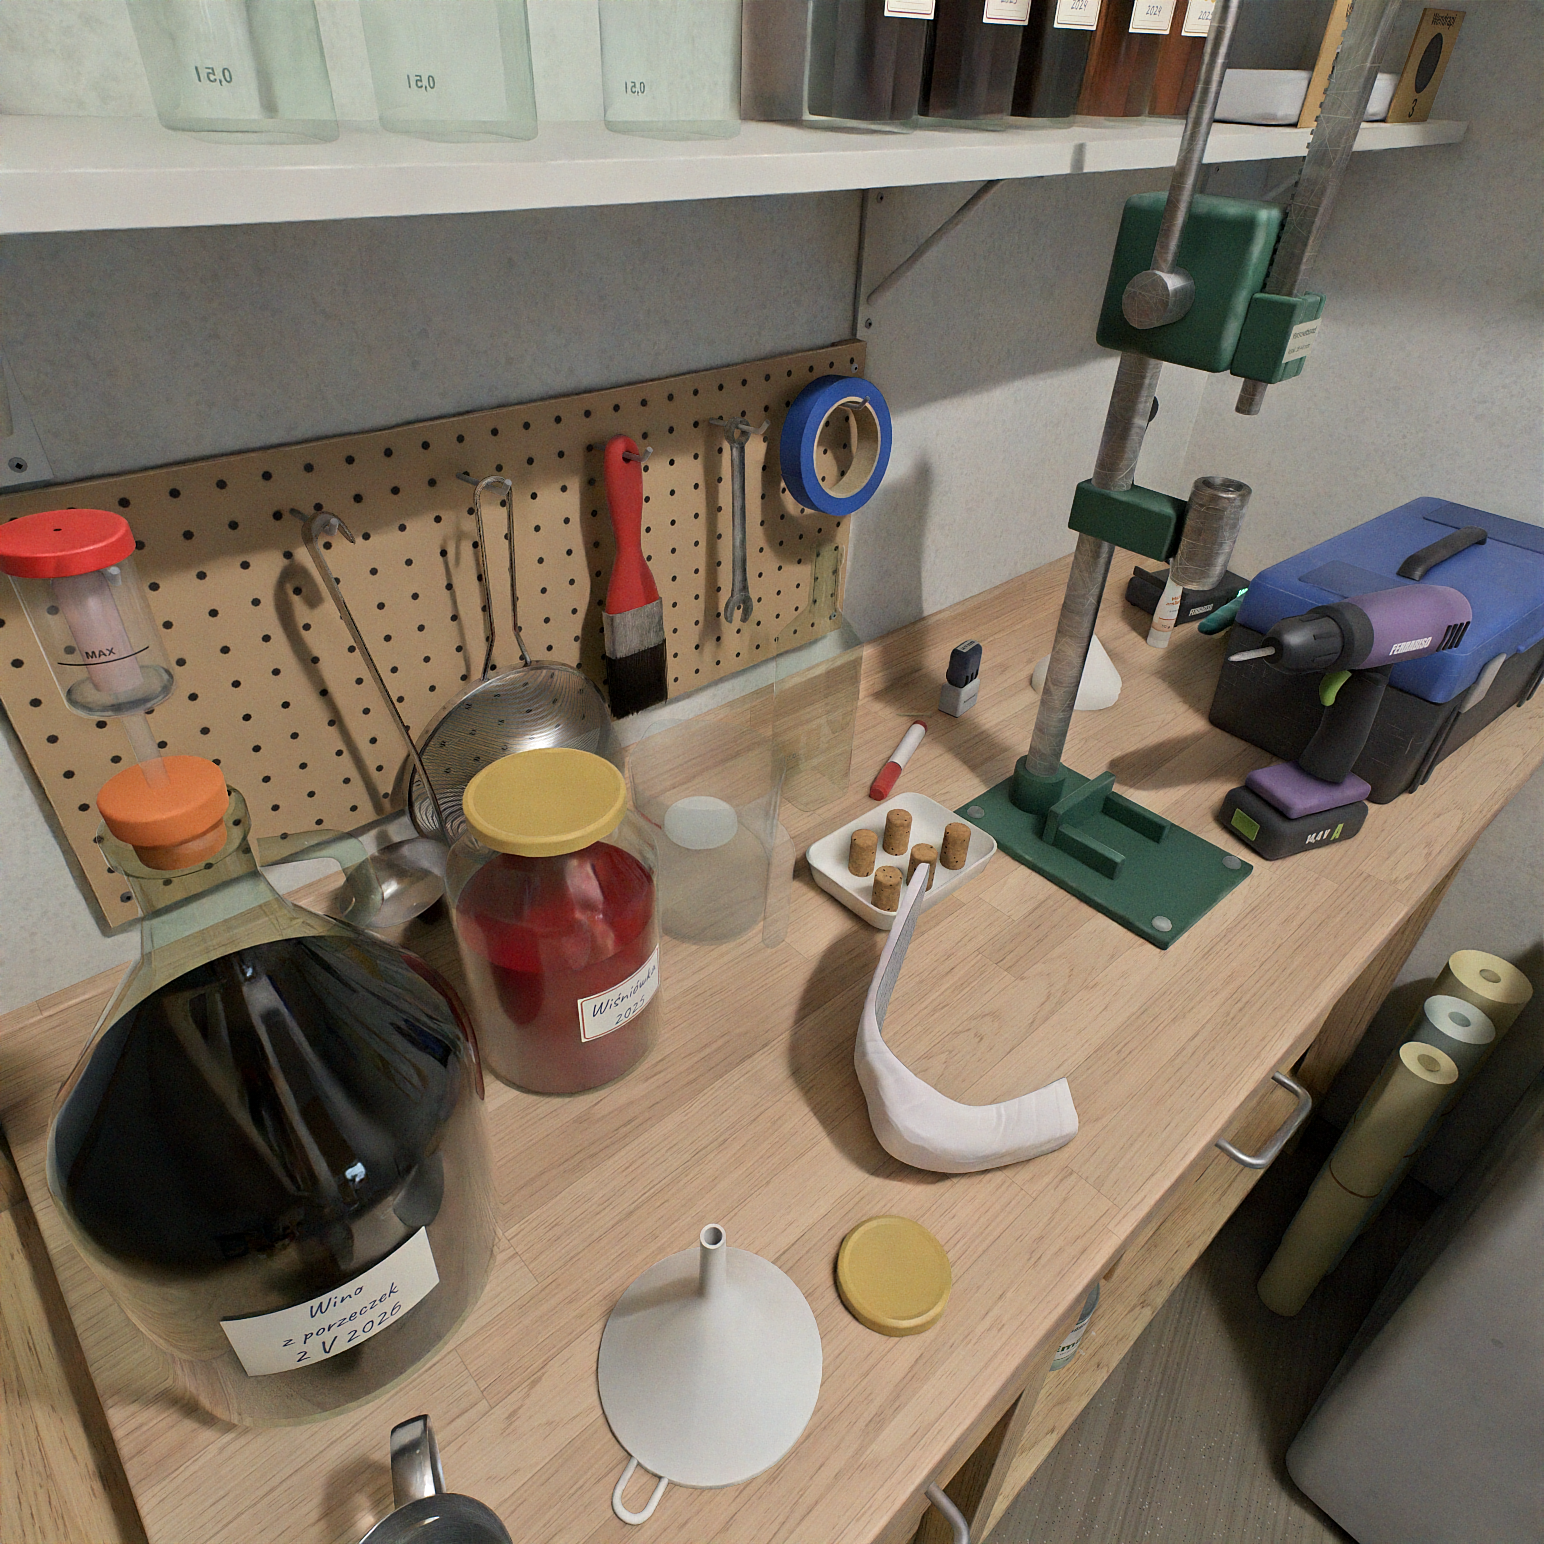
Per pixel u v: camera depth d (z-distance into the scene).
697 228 0.738
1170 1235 1.392
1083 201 1.026
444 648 0.735
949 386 1.015
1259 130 0.854
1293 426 1.322
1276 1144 0.787
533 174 0.444
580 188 0.461
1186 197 0.623
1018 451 1.151
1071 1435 1.338
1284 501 1.364
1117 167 0.718
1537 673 1.135
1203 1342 1.442
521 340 0.685
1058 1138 0.616
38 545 0.323
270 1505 0.497
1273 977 0.809
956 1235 0.621
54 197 0.342
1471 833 0.976
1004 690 1.157
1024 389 1.104
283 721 0.676
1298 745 1.042
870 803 0.972
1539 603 0.992
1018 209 0.965
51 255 0.503
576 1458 0.517
